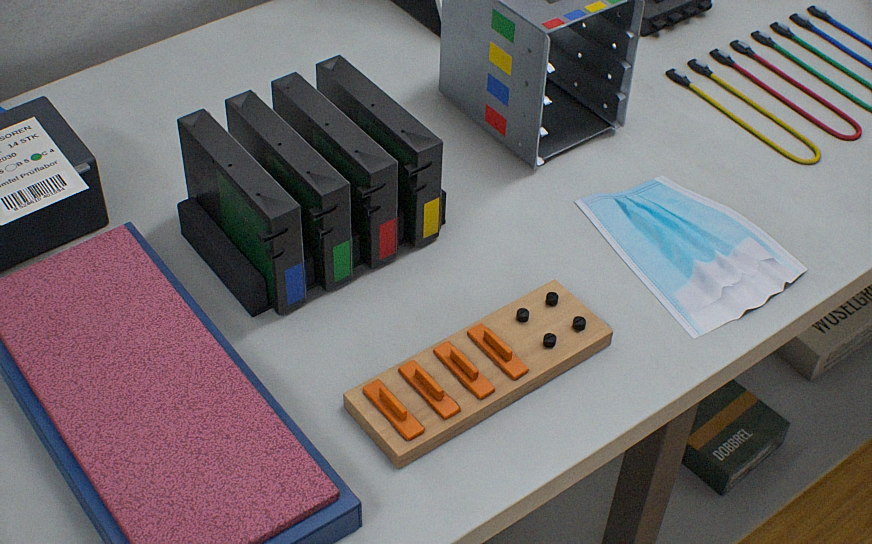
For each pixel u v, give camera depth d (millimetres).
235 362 857
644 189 1052
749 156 1095
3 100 1156
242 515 752
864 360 1788
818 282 978
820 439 1677
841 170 1086
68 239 978
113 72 1157
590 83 1114
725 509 1587
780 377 1759
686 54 1211
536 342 899
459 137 1098
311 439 846
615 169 1073
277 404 831
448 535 793
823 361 1736
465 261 981
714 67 1197
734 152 1098
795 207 1045
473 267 977
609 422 866
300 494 766
